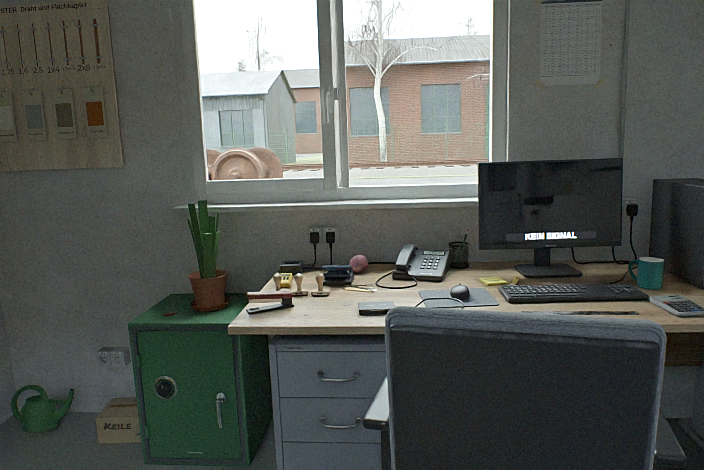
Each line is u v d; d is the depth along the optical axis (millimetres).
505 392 819
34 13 2177
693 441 2112
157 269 2371
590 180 1934
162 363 2009
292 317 1583
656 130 2096
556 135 2131
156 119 2254
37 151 2279
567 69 2083
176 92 2243
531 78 2101
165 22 2180
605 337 780
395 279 1977
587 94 2094
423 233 2244
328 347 1560
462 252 2090
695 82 2053
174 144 2266
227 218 2303
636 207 2078
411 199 2236
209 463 2064
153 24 2186
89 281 2408
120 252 2371
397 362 860
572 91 2097
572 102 2104
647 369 748
